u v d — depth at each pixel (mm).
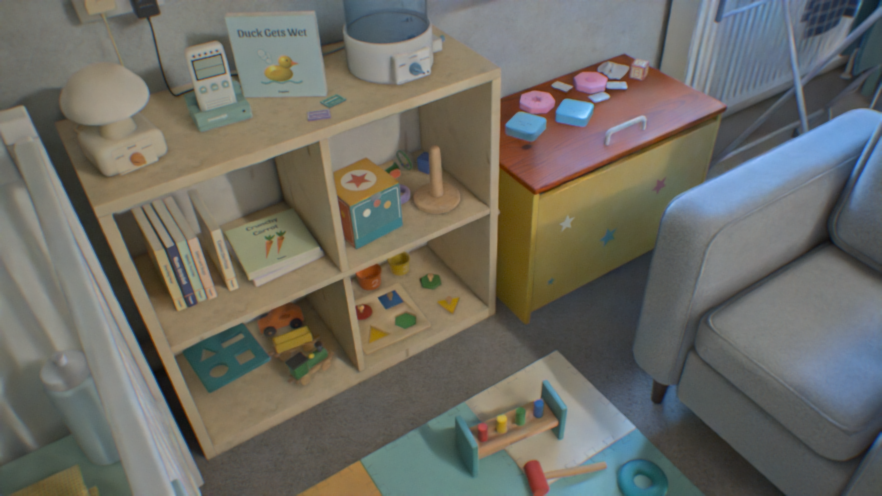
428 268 2000
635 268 2028
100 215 1135
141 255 1570
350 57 1396
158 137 1197
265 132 1274
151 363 1773
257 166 1613
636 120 1709
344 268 1505
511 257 1796
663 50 2233
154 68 1393
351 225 1522
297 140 1262
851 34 1668
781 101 1889
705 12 2036
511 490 1509
